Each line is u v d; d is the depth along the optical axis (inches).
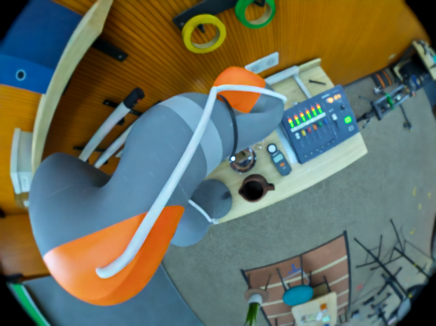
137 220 4.34
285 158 28.08
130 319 36.97
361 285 37.05
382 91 37.81
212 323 67.31
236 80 10.60
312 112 23.91
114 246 3.55
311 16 12.87
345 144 24.35
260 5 8.40
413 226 25.80
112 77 13.90
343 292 41.38
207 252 71.10
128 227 4.07
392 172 39.58
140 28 9.98
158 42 12.74
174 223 5.84
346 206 49.67
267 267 60.03
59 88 3.76
